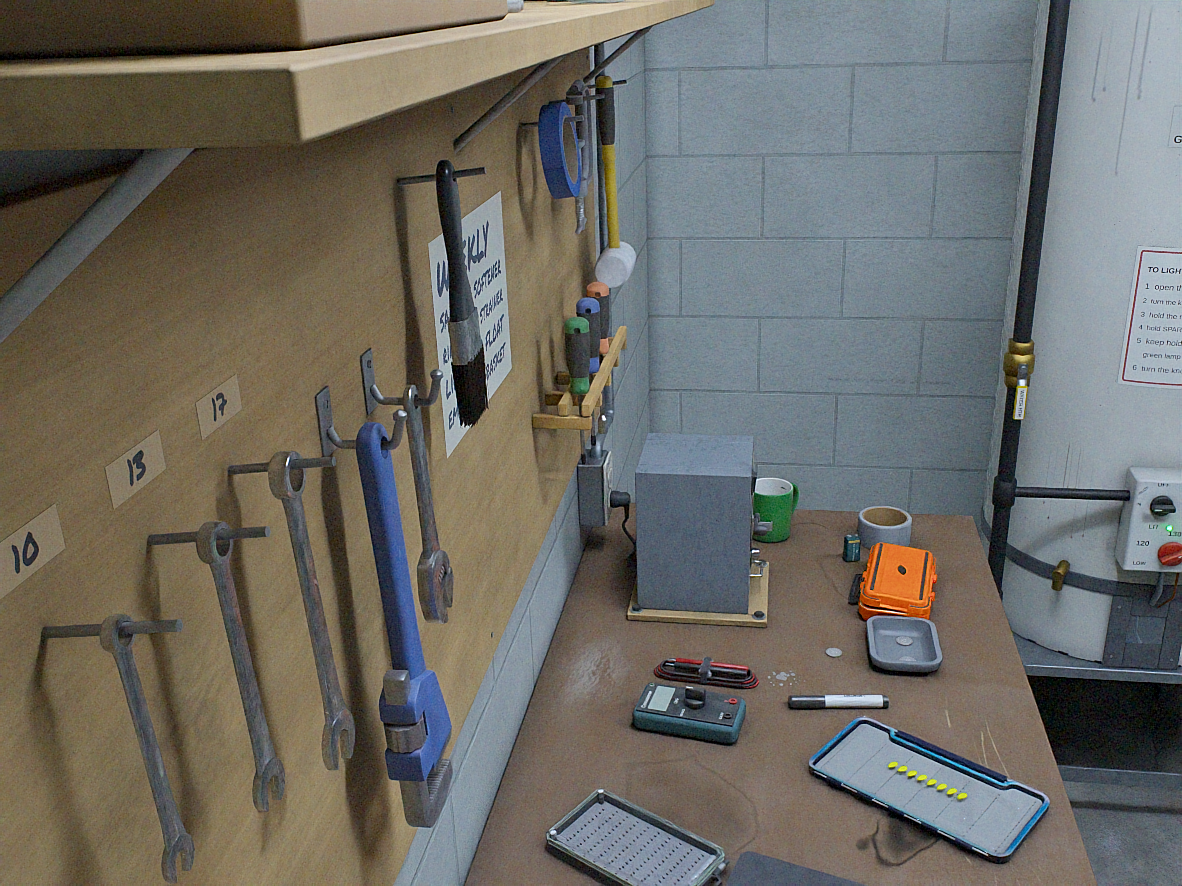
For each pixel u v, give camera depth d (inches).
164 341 23.02
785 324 113.68
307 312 29.97
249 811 27.47
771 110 106.16
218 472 25.43
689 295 114.15
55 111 10.90
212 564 22.34
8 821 18.68
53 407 19.54
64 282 19.73
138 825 22.59
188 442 24.08
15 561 18.65
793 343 114.28
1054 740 113.05
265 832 28.38
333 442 31.40
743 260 111.93
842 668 64.96
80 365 20.26
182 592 24.02
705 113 107.22
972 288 109.34
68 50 13.12
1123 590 91.87
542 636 66.42
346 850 33.96
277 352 28.25
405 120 37.25
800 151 107.13
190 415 24.13
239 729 26.82
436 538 36.51
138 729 19.73
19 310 14.76
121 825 21.99
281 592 28.90
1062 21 75.44
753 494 72.21
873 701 61.02
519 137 53.39
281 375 28.51
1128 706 117.82
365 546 34.79
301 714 30.37
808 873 48.74
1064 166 85.29
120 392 21.52
